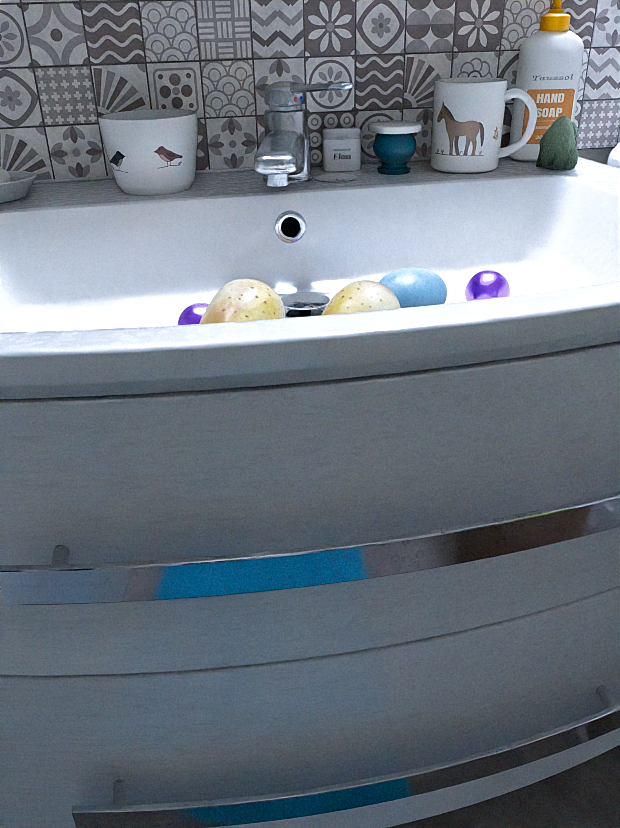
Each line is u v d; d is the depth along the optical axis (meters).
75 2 0.747
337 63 0.825
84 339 0.408
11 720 0.563
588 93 0.900
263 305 0.573
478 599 0.553
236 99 0.822
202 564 0.448
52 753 0.581
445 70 0.852
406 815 0.672
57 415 0.426
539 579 0.563
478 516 0.511
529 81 0.827
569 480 0.521
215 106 0.821
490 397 0.463
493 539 0.480
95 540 0.473
